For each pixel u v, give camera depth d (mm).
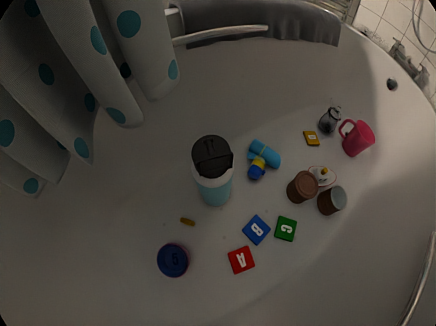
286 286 314
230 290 344
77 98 137
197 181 289
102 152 303
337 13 437
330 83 565
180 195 464
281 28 256
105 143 294
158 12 109
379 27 270
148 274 355
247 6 201
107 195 387
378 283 119
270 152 469
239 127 520
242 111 475
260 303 300
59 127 95
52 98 83
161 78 176
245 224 428
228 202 456
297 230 412
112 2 65
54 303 115
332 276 239
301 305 221
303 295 247
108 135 286
